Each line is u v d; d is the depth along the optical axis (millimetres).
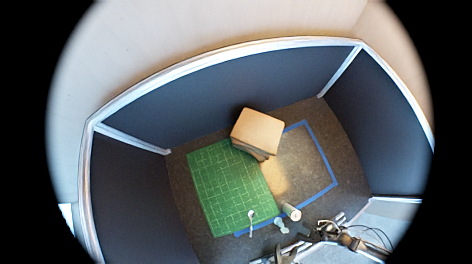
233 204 639
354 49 435
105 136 324
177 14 217
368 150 580
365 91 499
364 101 529
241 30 337
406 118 287
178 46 305
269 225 582
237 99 570
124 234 231
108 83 264
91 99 257
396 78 277
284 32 389
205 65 303
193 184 692
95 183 221
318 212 582
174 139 681
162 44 273
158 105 391
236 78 437
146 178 496
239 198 651
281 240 537
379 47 323
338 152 717
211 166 730
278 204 628
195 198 659
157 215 444
